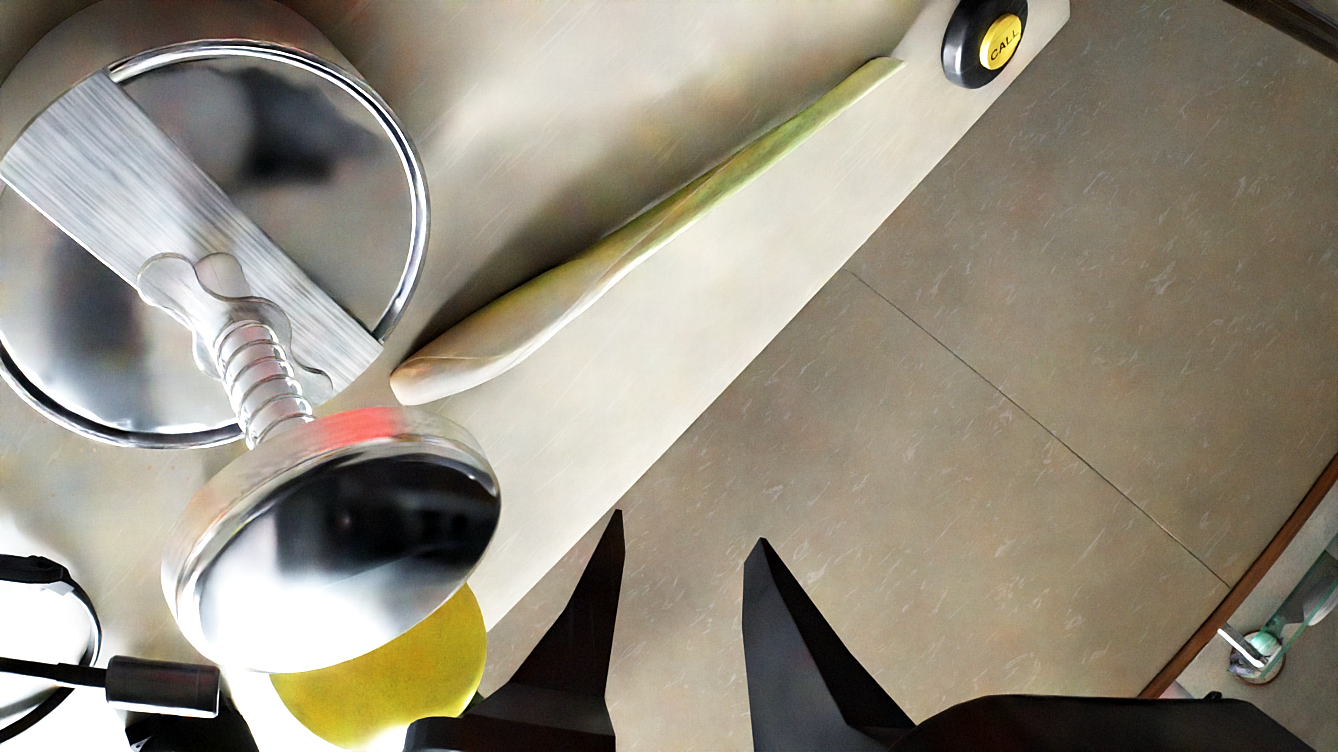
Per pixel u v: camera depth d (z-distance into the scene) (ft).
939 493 4.103
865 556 4.148
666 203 1.049
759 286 1.378
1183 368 3.769
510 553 1.413
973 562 3.904
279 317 0.524
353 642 0.442
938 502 4.089
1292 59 3.994
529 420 1.204
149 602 0.913
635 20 0.863
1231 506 3.441
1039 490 3.889
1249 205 3.870
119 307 0.528
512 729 0.334
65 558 0.783
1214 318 3.776
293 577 0.372
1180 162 4.123
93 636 0.859
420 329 0.952
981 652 3.725
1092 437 3.863
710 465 4.705
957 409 4.219
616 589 0.504
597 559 0.525
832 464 4.405
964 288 4.437
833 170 1.299
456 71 0.765
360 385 0.943
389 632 0.460
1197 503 3.522
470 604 1.020
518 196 0.922
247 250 0.569
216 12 0.502
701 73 0.979
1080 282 4.161
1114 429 3.827
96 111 0.431
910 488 4.178
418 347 0.968
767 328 1.487
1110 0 4.650
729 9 0.938
